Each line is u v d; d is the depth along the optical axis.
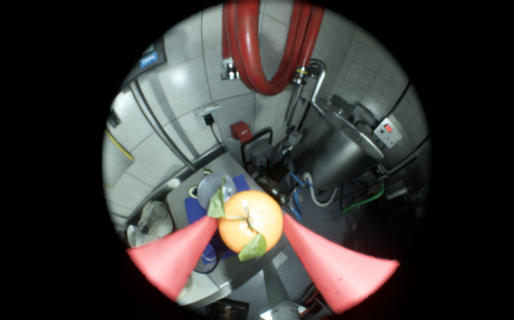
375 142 0.621
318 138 0.782
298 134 0.857
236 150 0.635
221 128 0.418
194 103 0.237
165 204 0.294
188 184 0.309
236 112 0.417
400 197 0.534
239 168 0.391
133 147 0.116
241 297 0.406
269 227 0.070
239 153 0.686
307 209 1.216
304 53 0.210
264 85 0.225
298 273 0.675
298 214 0.918
